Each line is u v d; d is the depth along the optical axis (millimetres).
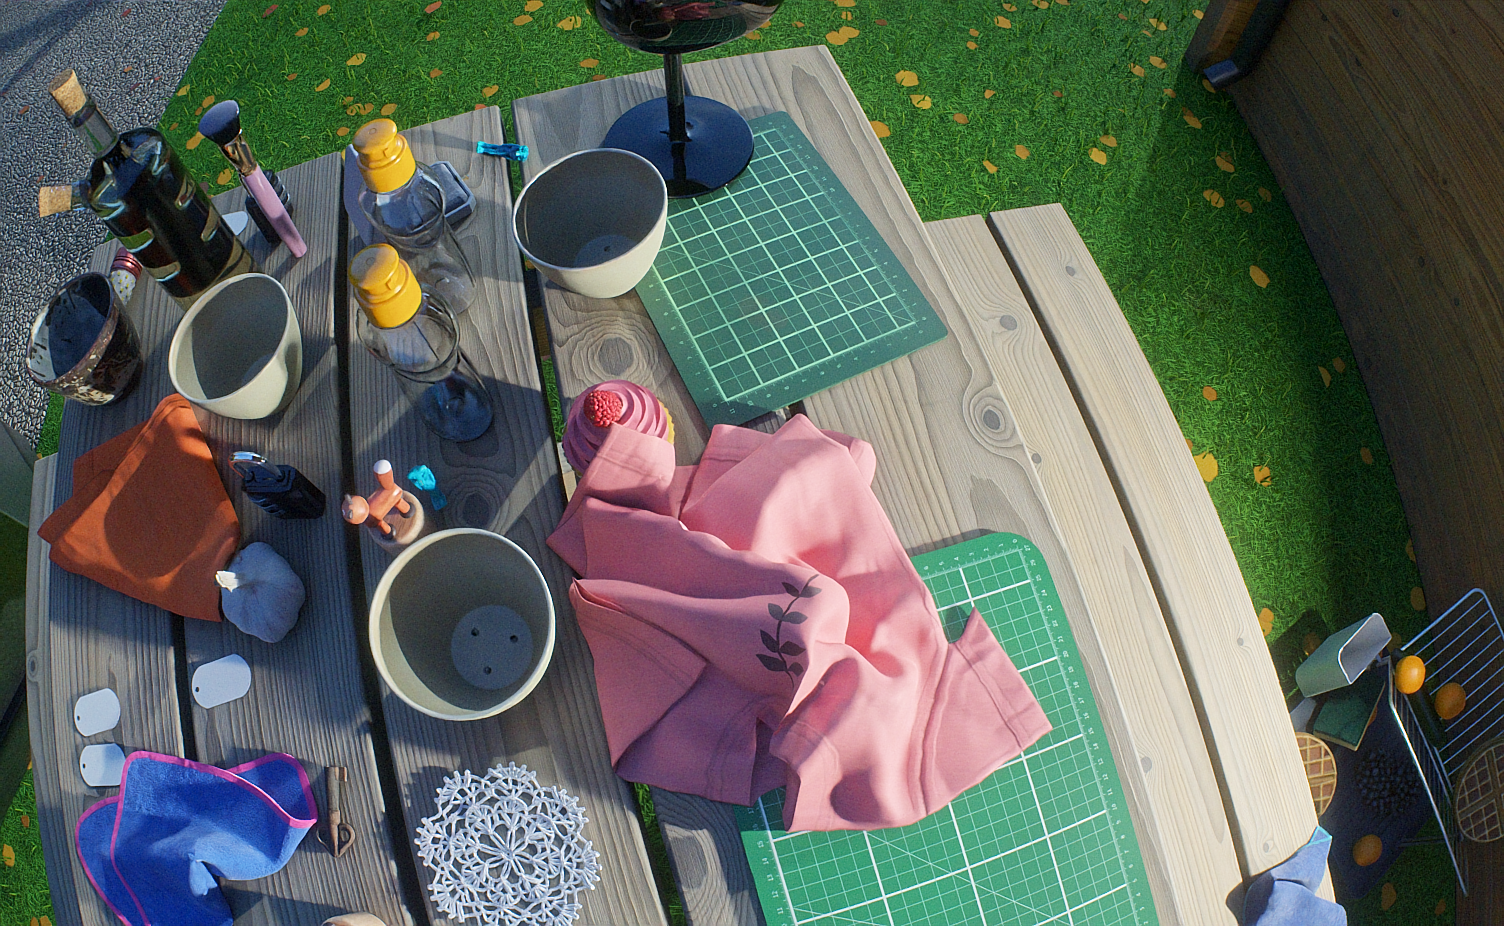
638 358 533
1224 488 1305
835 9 1799
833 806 416
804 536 478
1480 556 1051
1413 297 1215
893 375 531
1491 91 869
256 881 389
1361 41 1198
